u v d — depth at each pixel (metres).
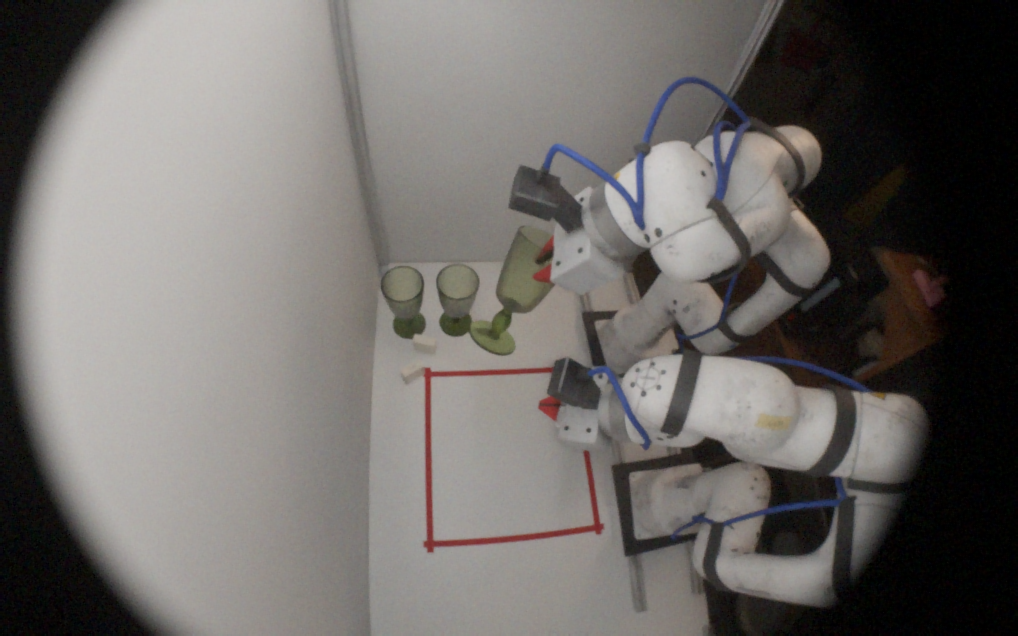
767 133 0.315
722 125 0.324
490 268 0.922
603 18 0.443
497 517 0.632
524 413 0.741
